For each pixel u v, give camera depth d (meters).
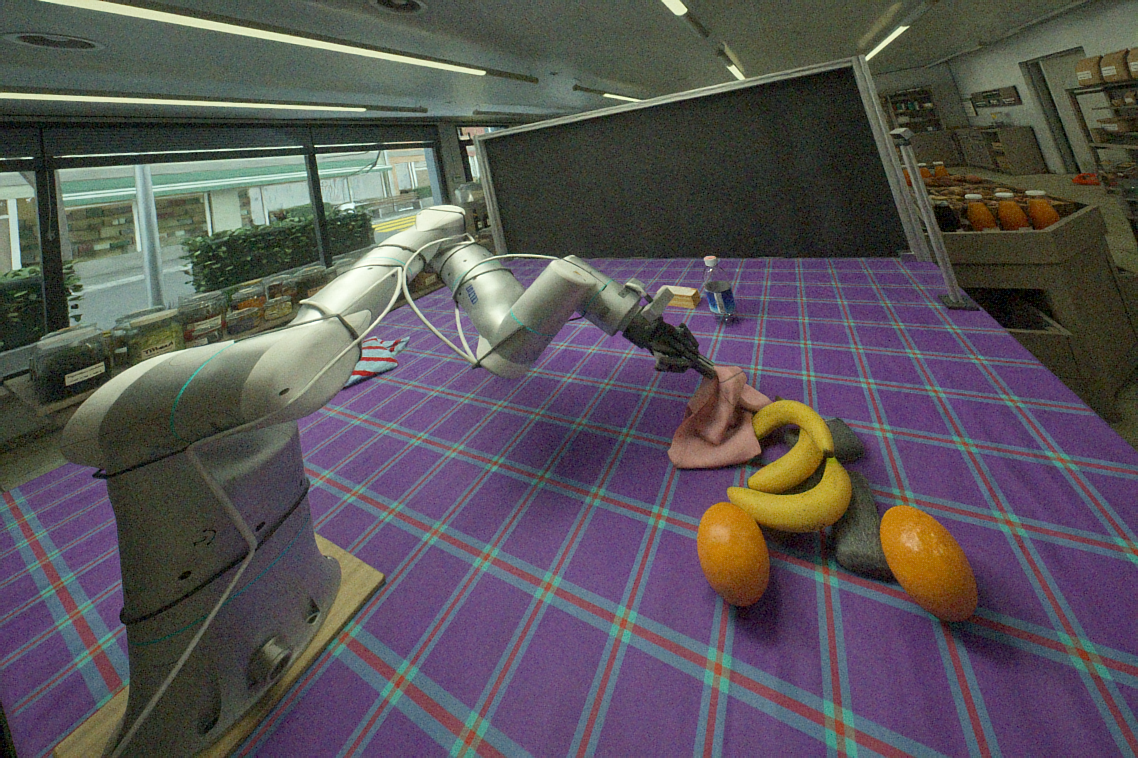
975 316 0.742
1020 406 0.514
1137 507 0.373
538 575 0.391
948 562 0.314
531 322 0.527
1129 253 2.133
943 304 0.803
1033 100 4.375
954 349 0.652
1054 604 0.312
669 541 0.406
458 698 0.308
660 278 1.211
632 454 0.529
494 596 0.378
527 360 0.517
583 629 0.341
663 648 0.320
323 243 3.214
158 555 0.314
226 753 0.293
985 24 3.514
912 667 0.288
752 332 0.804
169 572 0.315
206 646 0.316
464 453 0.577
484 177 1.772
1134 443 1.027
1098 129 3.253
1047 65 4.249
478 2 1.514
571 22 1.889
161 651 0.306
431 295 1.384
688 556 0.388
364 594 0.392
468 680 0.318
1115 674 0.271
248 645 0.330
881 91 6.532
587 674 0.311
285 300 1.647
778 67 4.244
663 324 0.624
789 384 0.625
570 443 0.566
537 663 0.323
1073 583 0.323
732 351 0.744
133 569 0.311
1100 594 0.314
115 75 1.712
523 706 0.298
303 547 0.385
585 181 1.587
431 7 1.497
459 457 0.571
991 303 1.444
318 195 3.276
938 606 0.300
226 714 0.308
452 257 0.693
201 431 0.334
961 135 5.617
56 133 2.166
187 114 2.558
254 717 0.310
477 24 1.738
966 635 0.301
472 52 2.131
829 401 0.574
